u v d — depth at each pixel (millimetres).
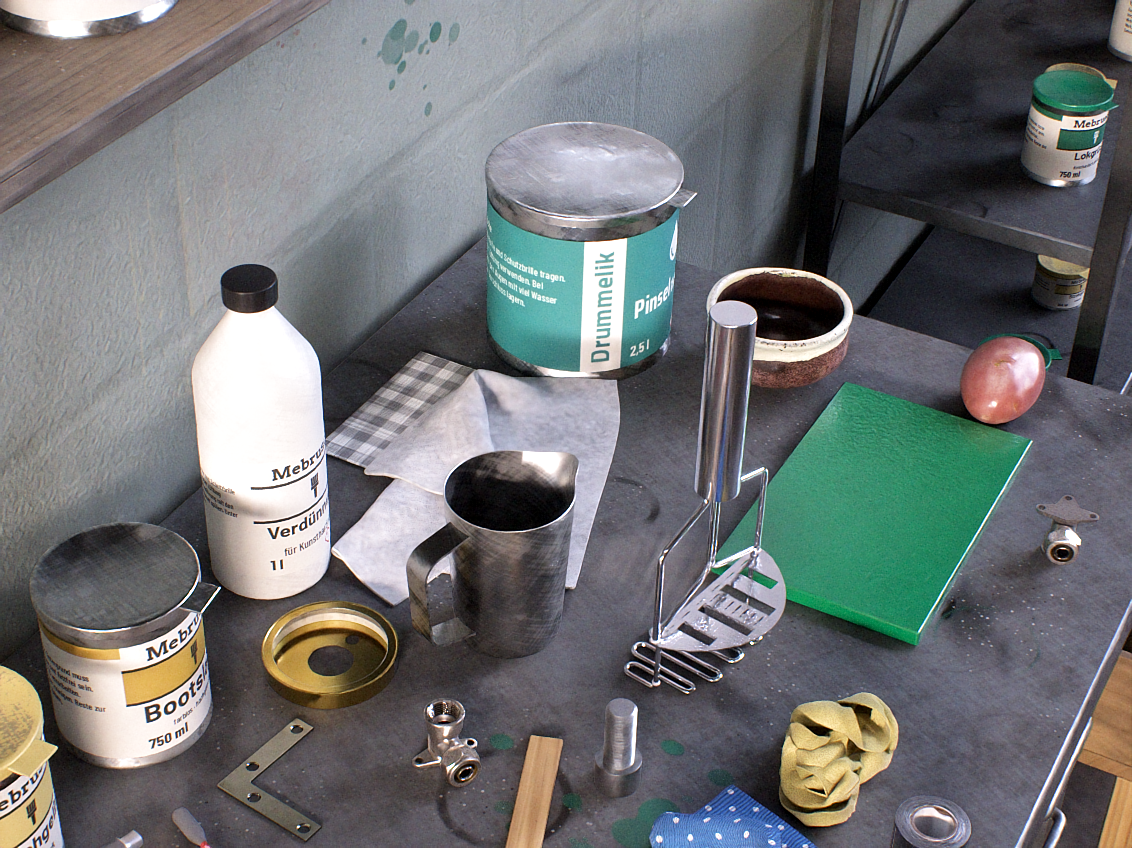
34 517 1366
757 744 1302
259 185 1491
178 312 1447
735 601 1341
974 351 1603
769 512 1476
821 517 1473
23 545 1365
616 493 1512
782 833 1228
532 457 1356
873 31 2771
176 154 1385
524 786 1260
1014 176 2665
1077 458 1563
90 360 1368
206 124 1406
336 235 1616
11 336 1284
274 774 1270
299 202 1550
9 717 1138
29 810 1142
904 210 2622
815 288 1654
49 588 1229
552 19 1851
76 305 1335
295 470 1343
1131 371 3007
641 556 1453
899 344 1686
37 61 1014
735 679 1351
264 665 1330
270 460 1328
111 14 1034
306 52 1493
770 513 1475
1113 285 2525
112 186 1331
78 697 1239
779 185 2606
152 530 1275
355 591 1414
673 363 1655
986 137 2753
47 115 967
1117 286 2546
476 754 1260
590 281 1567
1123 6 2930
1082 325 2577
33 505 1361
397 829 1235
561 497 1354
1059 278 3105
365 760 1282
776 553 1438
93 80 998
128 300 1387
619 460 1545
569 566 1437
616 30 1989
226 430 1315
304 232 1570
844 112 2583
